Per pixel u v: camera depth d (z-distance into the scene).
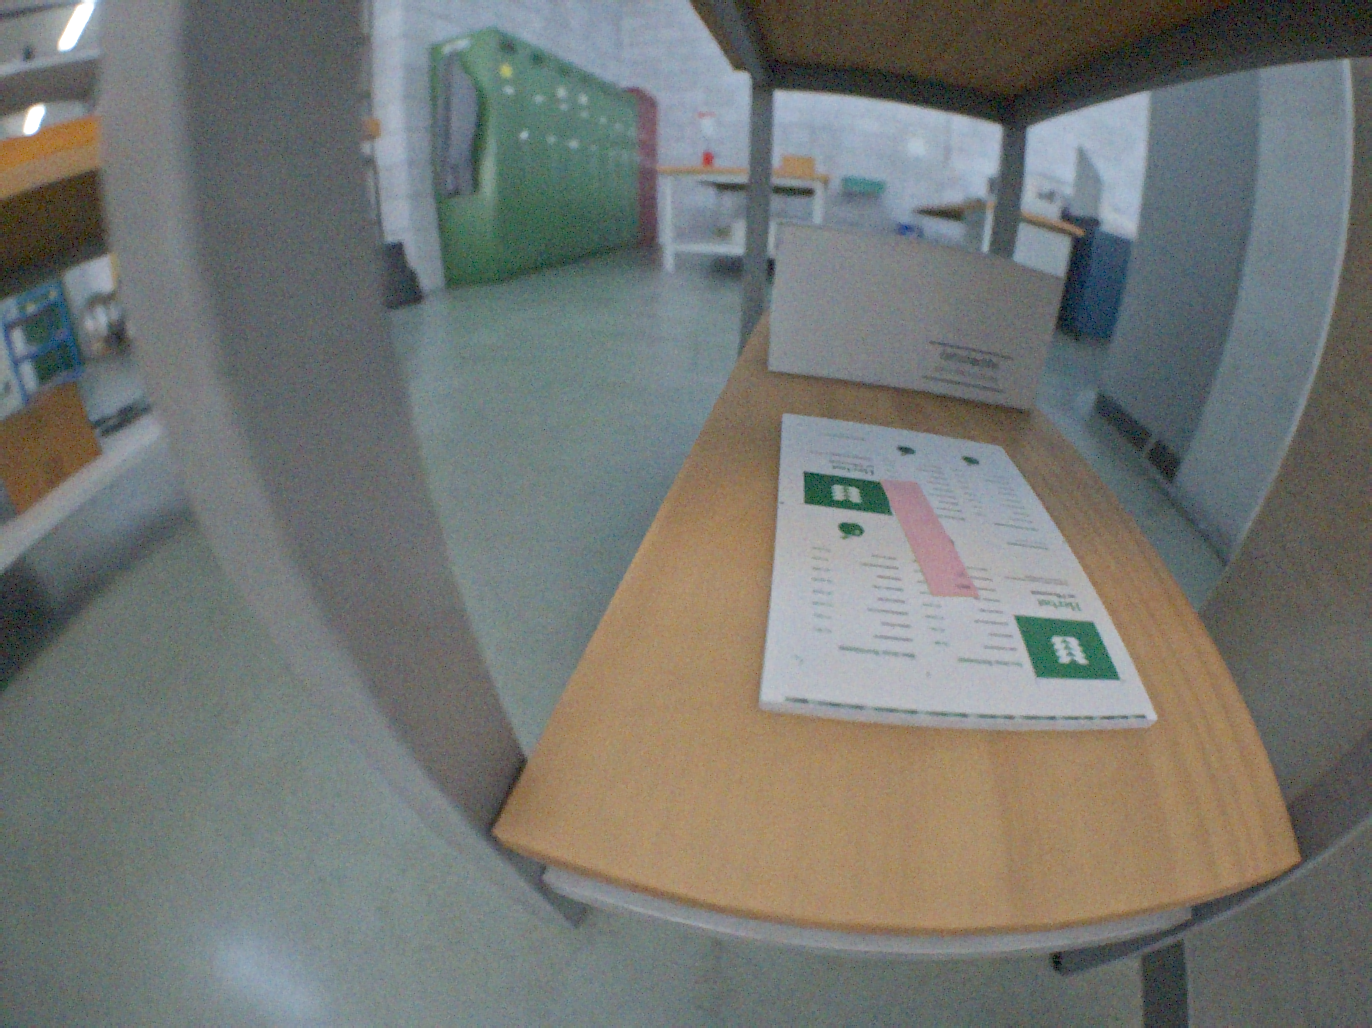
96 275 3.896
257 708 0.424
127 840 0.237
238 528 0.070
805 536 0.279
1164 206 0.775
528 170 2.870
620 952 0.277
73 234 0.458
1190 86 0.479
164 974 0.147
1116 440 1.097
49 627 0.428
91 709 0.345
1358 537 0.108
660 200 5.540
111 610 0.499
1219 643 0.249
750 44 0.426
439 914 0.287
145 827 0.260
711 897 0.128
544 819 0.150
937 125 4.070
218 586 0.583
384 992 0.219
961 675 0.191
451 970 0.248
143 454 0.565
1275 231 0.392
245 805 0.325
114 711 0.358
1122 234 1.947
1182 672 0.175
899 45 0.426
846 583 0.245
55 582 0.521
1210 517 0.708
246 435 0.058
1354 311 0.093
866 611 0.228
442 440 0.986
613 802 0.158
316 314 0.065
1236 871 0.077
